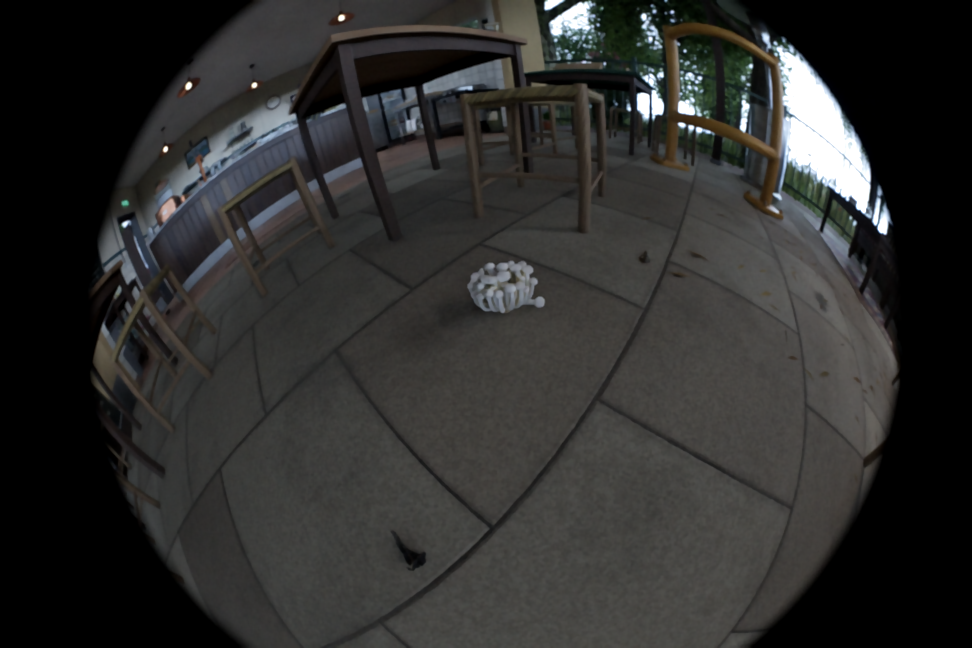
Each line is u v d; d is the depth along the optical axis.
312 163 0.796
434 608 0.150
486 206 0.772
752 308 0.359
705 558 0.132
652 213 0.660
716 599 0.079
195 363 0.360
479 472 0.264
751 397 0.249
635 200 0.735
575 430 0.284
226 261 1.352
